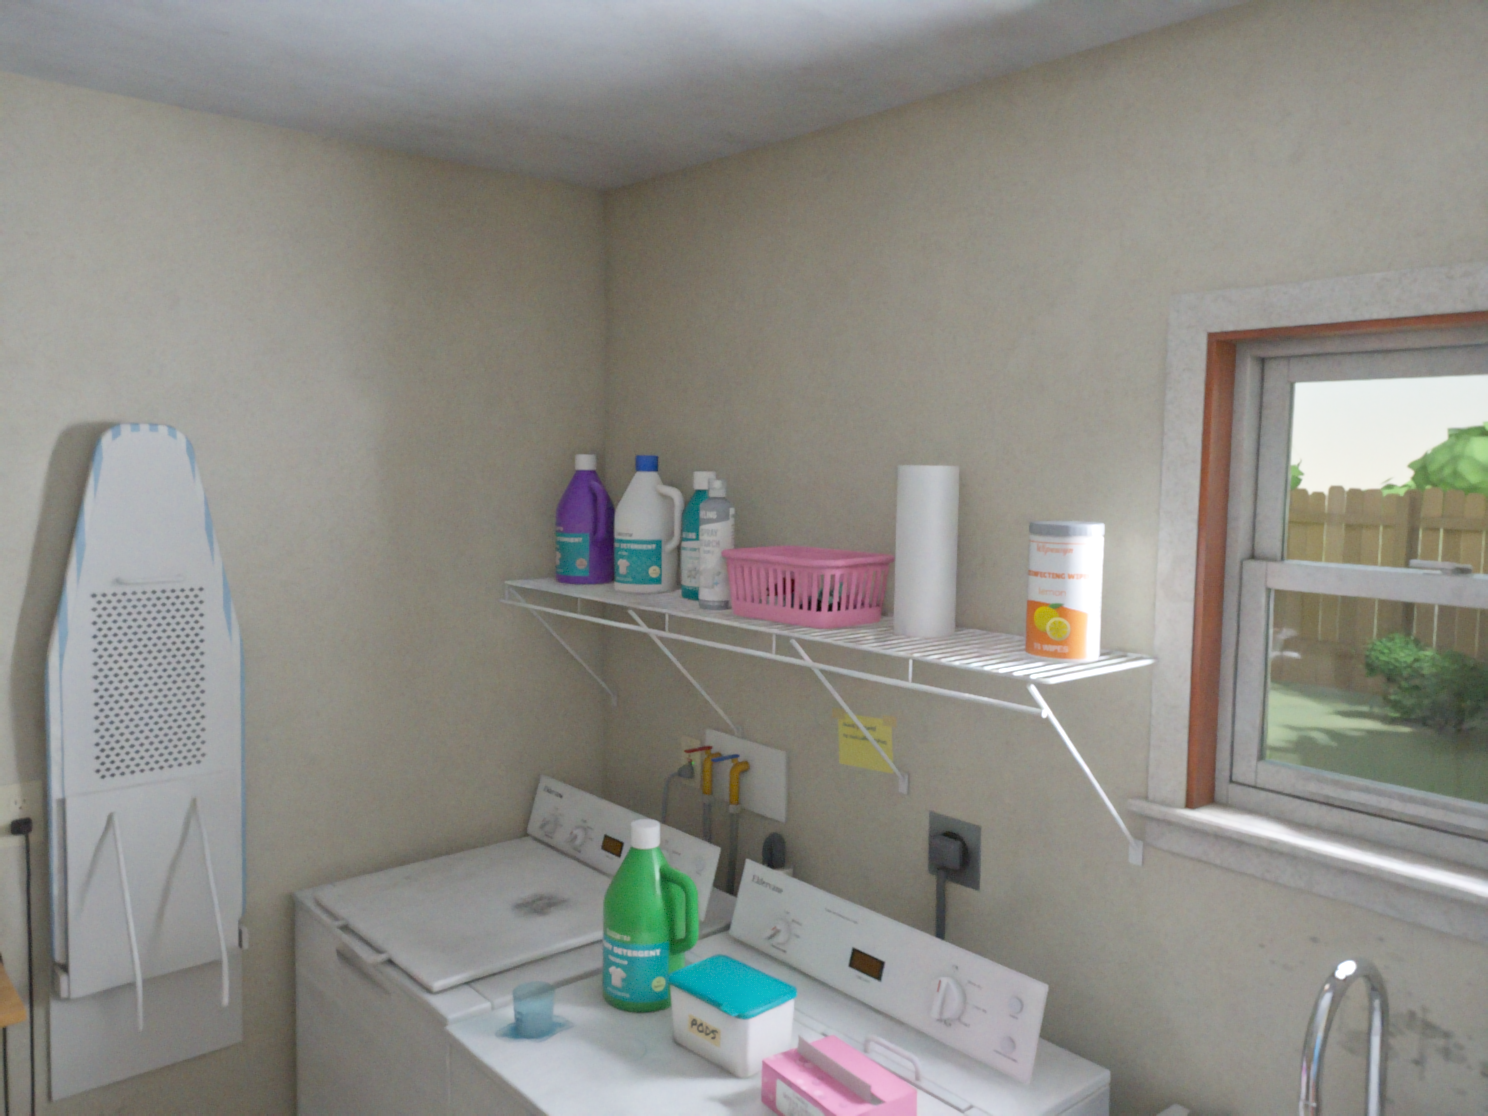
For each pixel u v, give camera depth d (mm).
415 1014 1953
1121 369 1766
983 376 1960
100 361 2108
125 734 2122
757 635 2431
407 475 2503
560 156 2464
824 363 2245
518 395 2664
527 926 2153
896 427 2113
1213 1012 1704
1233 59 1618
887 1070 1712
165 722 2164
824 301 2237
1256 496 1728
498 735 2695
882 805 2182
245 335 2266
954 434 2013
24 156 2013
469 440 2592
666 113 2143
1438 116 1432
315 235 2340
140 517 2099
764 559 2022
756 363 2394
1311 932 1591
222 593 2206
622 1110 1596
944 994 1764
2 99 1988
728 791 2510
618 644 2824
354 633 2452
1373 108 1486
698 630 2582
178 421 2199
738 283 2426
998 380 1937
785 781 2372
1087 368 1810
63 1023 2142
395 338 2463
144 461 2093
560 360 2730
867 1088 1517
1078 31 1715
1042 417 1876
